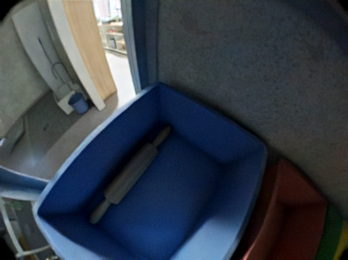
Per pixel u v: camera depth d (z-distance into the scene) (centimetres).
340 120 7.2
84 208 20.4
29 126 112.6
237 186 20.3
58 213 11.8
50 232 6.8
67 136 122.3
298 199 20.5
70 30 53.6
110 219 21.3
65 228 10.3
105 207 20.4
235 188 20.5
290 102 13.5
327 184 13.5
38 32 55.6
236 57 14.9
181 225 23.3
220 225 15.8
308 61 7.7
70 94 126.8
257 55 12.5
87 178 18.6
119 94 174.5
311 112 11.3
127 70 215.5
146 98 24.6
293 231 16.3
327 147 11.1
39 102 144.5
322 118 10.1
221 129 24.1
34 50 68.0
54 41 75.7
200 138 31.5
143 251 18.1
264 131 21.1
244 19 9.7
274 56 10.9
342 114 6.5
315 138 12.7
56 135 118.9
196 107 23.9
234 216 14.6
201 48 17.2
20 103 101.8
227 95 21.4
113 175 27.7
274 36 9.0
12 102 80.7
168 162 32.1
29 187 9.8
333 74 5.5
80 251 8.4
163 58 23.6
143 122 29.3
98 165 20.5
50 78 124.7
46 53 84.9
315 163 14.9
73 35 65.7
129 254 15.9
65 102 124.9
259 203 16.9
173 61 22.8
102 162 21.4
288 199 23.8
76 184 16.0
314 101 10.0
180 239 21.1
